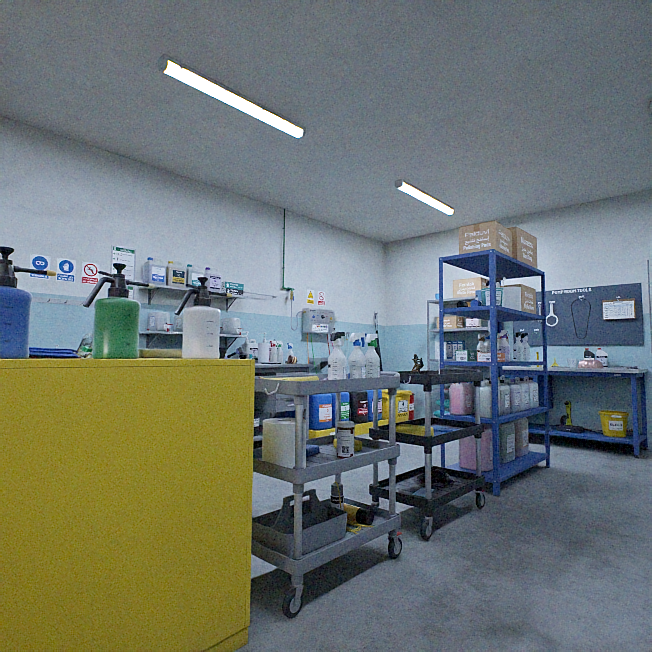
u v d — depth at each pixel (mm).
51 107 3453
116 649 1216
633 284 5058
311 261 6155
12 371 1069
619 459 4384
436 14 2480
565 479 3646
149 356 1609
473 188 5035
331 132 3801
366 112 3484
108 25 2585
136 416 1284
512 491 3307
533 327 5768
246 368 1577
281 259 5747
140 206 4403
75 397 1168
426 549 2299
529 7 2424
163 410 1344
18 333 1139
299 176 4741
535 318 4020
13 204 3623
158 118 3600
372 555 2224
